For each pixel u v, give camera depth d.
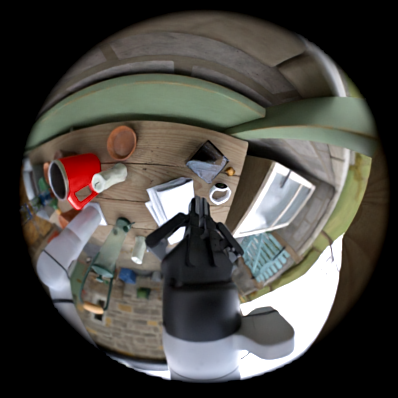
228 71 0.080
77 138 0.118
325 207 0.579
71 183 0.088
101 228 0.285
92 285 0.871
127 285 1.585
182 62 0.065
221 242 0.130
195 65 0.073
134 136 0.188
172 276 0.065
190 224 0.113
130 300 1.228
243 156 0.316
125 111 0.161
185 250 0.089
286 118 0.097
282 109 0.098
